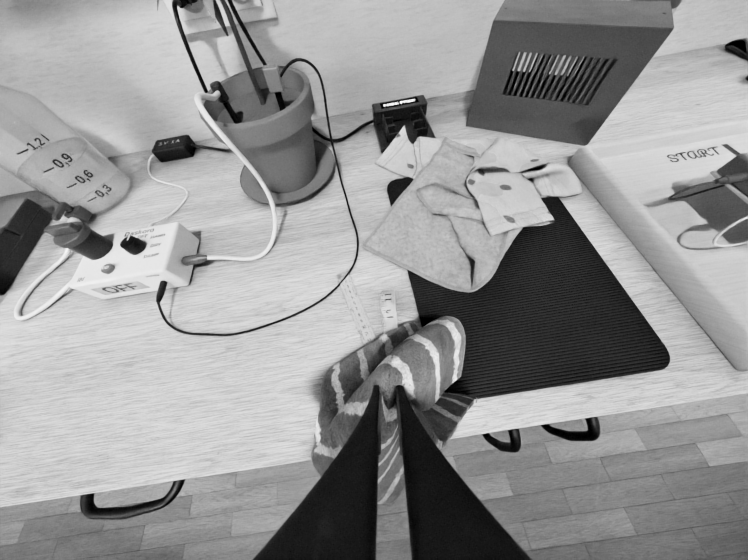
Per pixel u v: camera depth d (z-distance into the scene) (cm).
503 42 34.7
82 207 42.1
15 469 26.3
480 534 6.5
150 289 34.3
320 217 38.9
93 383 29.9
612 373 24.6
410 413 11.9
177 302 34.1
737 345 23.6
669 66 48.6
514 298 29.2
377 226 36.6
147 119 48.4
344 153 45.8
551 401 24.4
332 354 28.7
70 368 31.1
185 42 32.3
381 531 86.8
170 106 47.1
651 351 25.2
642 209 30.0
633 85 46.8
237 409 26.9
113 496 99.5
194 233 40.0
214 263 36.7
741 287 26.8
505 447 31.1
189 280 35.1
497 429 23.8
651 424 93.3
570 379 24.7
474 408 24.8
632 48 30.2
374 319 30.2
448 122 47.1
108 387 29.5
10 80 40.8
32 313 35.0
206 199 43.6
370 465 8.9
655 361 24.7
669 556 77.5
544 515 84.6
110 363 30.9
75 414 28.4
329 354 28.7
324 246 36.2
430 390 15.6
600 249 31.6
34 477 25.7
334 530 6.7
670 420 93.3
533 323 27.6
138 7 35.9
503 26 33.4
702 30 48.0
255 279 34.6
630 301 27.7
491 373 25.7
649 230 29.3
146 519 95.0
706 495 83.0
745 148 35.8
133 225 42.3
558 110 38.2
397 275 32.7
